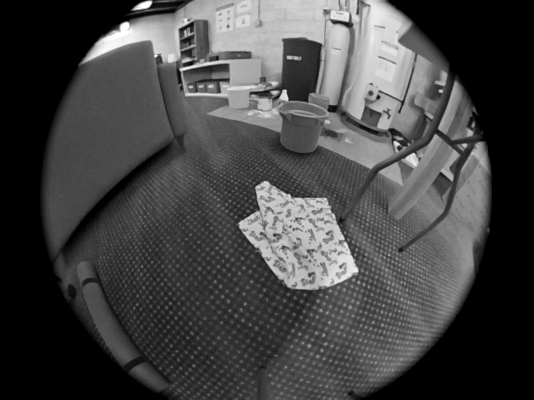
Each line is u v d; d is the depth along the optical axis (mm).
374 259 485
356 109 1169
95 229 490
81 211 361
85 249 398
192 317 350
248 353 288
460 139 132
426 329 209
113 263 407
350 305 380
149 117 557
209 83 1753
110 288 331
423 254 459
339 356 260
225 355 277
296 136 841
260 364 263
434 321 214
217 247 524
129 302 325
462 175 485
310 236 562
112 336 158
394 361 174
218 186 723
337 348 283
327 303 395
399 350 202
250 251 521
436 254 440
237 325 351
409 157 1063
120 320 260
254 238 553
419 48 113
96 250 418
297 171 810
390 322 301
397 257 476
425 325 226
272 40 1436
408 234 545
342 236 559
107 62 214
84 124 268
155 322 307
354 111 1202
